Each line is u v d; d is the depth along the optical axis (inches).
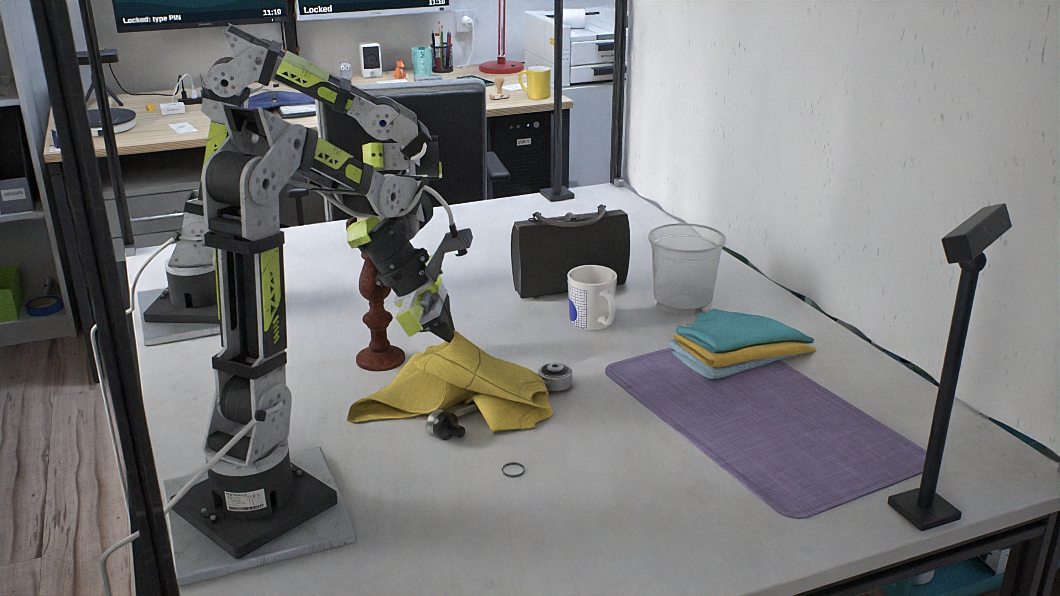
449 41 144.18
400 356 61.17
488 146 134.13
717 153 76.43
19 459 107.39
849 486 49.26
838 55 62.44
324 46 142.84
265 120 41.41
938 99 55.30
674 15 79.04
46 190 126.16
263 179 41.71
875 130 60.46
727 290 70.69
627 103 89.63
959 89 53.93
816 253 67.85
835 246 65.25
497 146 132.06
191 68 137.41
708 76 75.85
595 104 142.26
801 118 66.37
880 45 58.77
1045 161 49.25
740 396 57.16
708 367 59.07
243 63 60.20
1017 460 51.44
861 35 59.80
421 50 141.78
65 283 130.26
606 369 60.11
